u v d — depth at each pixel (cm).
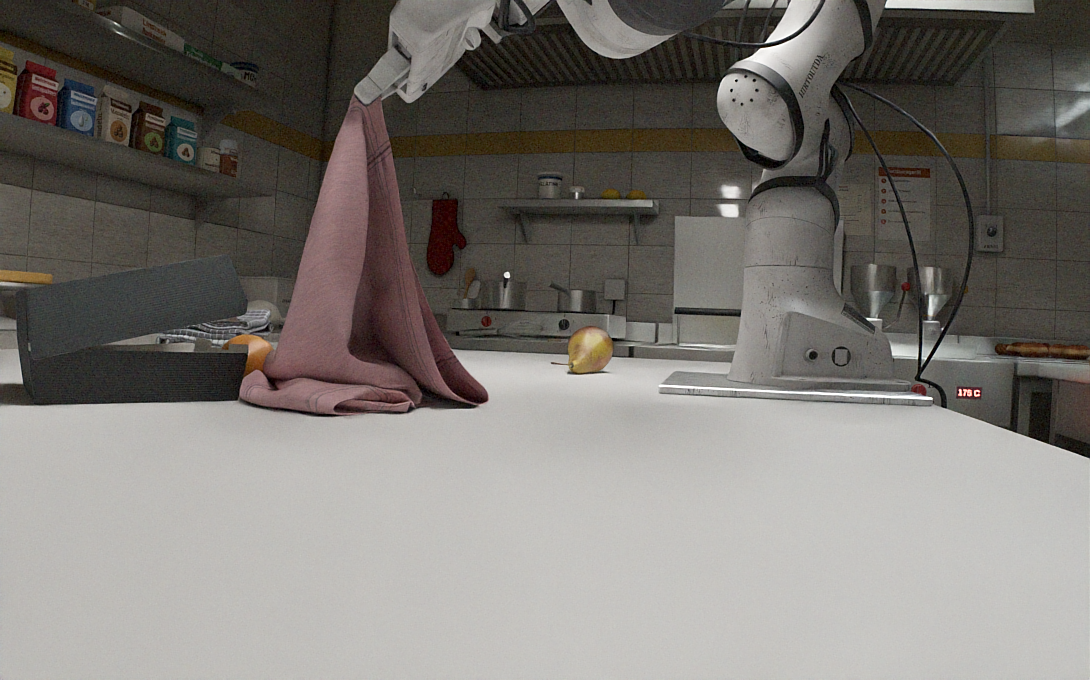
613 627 16.7
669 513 27.8
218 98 252.6
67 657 12.8
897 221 284.9
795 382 82.0
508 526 25.2
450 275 332.1
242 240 294.7
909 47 243.5
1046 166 269.4
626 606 18.1
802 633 16.4
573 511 27.7
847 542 24.1
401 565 20.5
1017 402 215.0
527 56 283.3
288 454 36.0
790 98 79.8
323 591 18.0
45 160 197.2
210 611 16.0
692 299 297.2
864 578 20.3
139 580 17.4
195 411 49.1
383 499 28.1
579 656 15.1
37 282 142.0
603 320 266.0
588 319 267.4
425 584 19.1
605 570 20.9
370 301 64.0
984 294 276.5
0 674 11.7
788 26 84.2
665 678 14.2
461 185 330.7
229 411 50.2
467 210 330.0
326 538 22.5
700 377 95.6
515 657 14.9
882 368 83.9
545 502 29.0
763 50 83.8
